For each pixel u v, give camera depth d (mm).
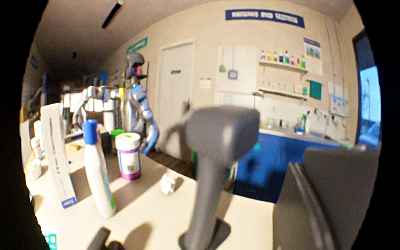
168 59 2433
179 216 200
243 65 1663
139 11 1858
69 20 800
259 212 206
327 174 64
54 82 2272
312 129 1222
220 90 1878
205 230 127
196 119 129
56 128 87
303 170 133
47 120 64
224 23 1721
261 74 1566
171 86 2448
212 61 1906
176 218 194
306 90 1139
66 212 77
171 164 2298
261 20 1417
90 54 3127
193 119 132
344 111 772
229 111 116
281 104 1461
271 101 1532
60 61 2057
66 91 684
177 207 222
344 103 760
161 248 128
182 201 241
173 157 2595
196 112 136
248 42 1590
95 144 141
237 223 187
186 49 2201
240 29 1614
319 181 77
